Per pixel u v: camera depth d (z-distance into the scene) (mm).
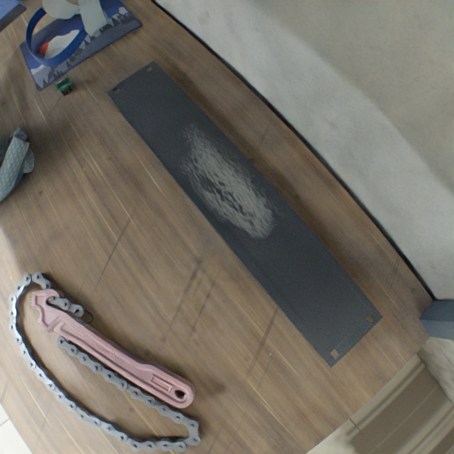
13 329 353
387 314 369
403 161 288
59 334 356
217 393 350
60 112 449
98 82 461
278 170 418
